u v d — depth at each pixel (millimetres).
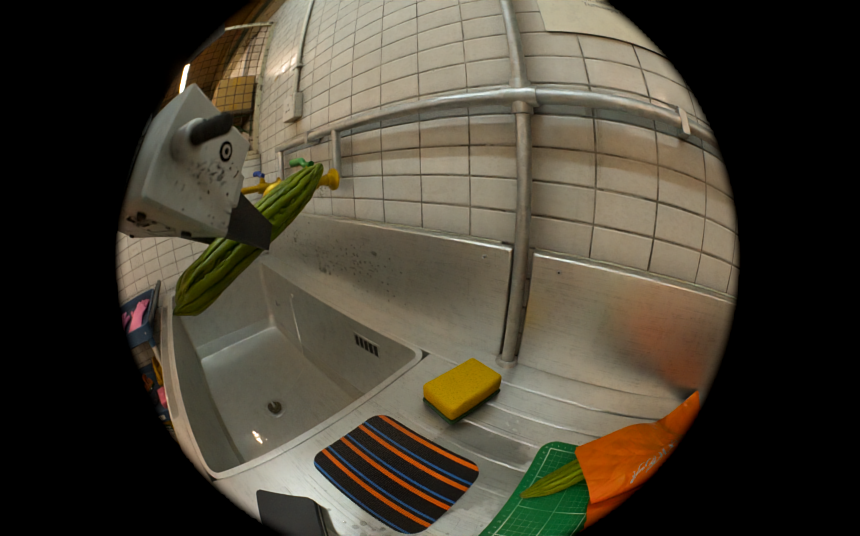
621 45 185
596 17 178
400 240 528
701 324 201
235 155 80
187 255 756
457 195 450
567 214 346
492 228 428
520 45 271
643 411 252
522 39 285
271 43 768
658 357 265
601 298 321
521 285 387
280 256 970
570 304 354
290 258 902
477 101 336
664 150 217
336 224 651
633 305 289
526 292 419
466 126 400
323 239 710
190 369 475
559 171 335
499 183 398
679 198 221
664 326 255
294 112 656
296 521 125
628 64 197
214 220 73
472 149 408
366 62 479
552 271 361
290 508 143
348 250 647
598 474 155
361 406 359
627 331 300
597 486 139
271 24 704
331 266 720
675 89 152
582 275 333
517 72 288
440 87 403
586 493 158
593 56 230
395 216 550
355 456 262
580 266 332
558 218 356
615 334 314
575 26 216
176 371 315
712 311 182
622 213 291
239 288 912
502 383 400
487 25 305
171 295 639
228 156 75
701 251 207
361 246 610
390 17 400
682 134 168
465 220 454
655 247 267
